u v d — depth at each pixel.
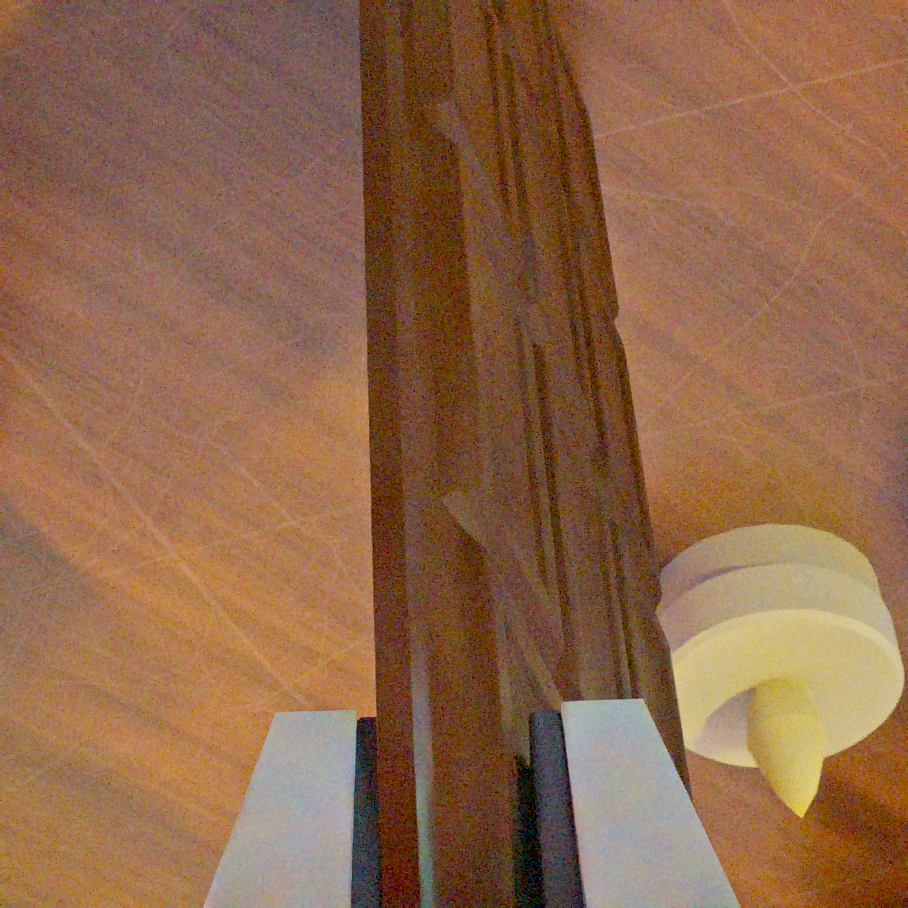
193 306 0.301
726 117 0.279
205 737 0.367
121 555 0.336
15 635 0.349
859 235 0.292
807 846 0.387
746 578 0.323
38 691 0.359
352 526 0.331
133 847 0.389
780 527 0.330
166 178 0.286
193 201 0.289
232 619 0.346
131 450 0.321
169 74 0.275
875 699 0.329
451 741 0.127
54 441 0.319
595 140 0.281
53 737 0.367
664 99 0.277
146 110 0.279
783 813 0.380
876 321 0.302
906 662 0.352
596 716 0.133
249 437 0.319
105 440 0.319
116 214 0.290
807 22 0.269
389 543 0.137
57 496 0.327
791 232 0.292
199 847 0.389
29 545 0.335
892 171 0.284
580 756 0.129
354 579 0.340
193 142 0.282
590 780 0.126
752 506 0.328
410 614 0.132
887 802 0.378
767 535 0.329
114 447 0.320
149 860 0.391
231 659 0.353
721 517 0.329
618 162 0.284
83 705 0.361
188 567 0.338
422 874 0.119
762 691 0.325
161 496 0.327
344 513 0.329
